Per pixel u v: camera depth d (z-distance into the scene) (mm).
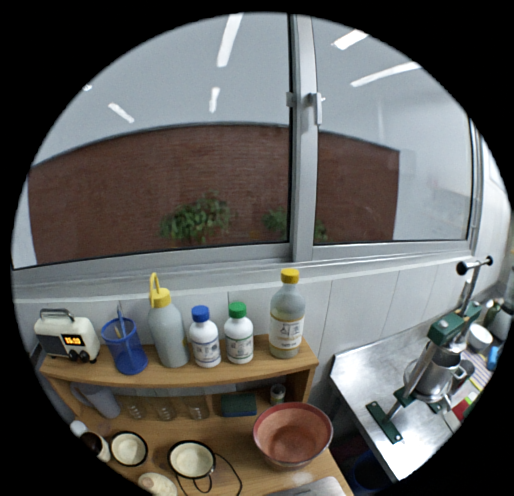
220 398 584
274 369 442
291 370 446
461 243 747
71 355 335
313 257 558
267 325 553
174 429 458
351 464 802
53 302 380
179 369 424
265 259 560
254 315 532
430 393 384
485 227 742
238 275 512
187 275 485
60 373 316
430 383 382
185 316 488
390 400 543
